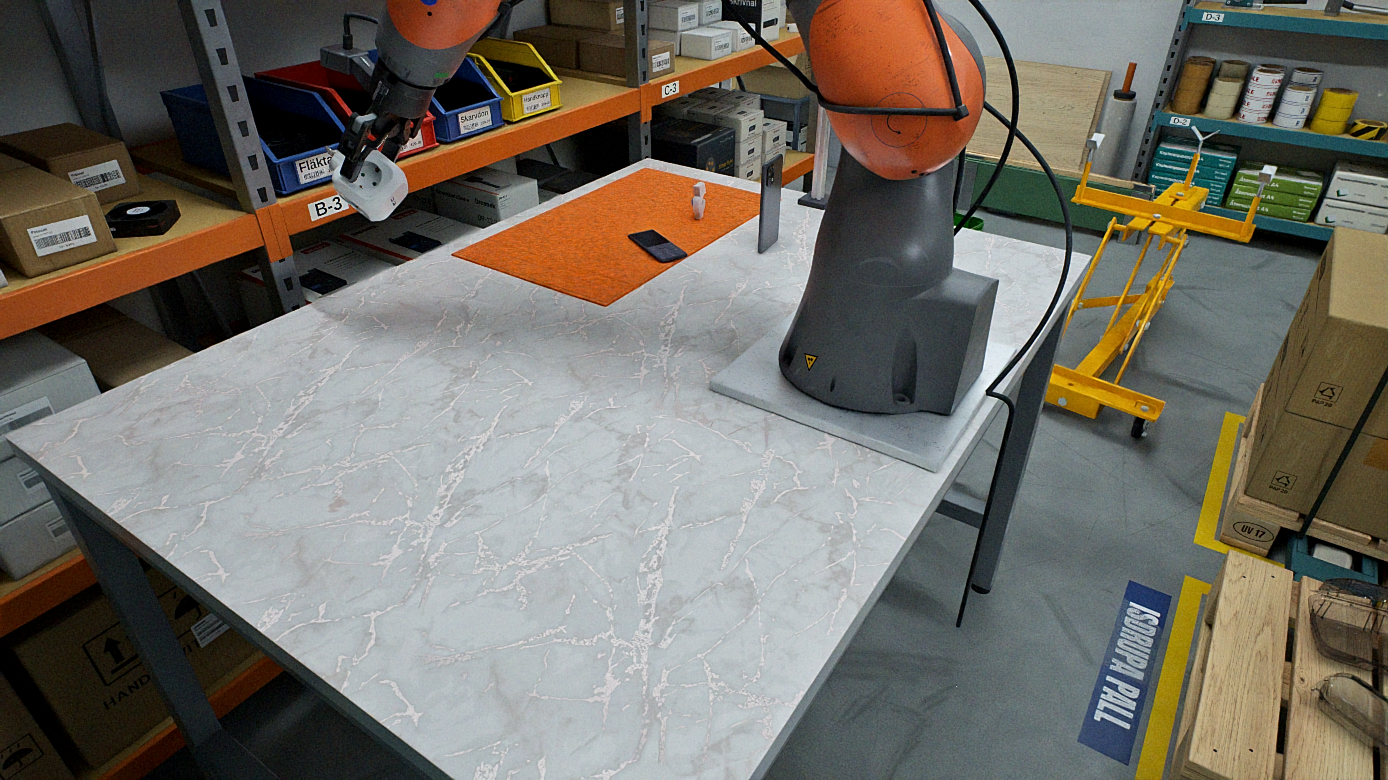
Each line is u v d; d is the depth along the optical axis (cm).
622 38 208.2
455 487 92.8
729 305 130.0
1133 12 356.6
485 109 160.3
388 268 157.1
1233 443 235.8
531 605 78.4
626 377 112.2
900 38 80.2
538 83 177.0
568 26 222.5
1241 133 333.0
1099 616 182.5
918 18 80.6
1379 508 179.9
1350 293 177.3
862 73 81.9
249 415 104.5
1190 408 250.6
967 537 203.4
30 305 105.3
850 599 79.1
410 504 90.4
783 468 95.8
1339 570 182.7
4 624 114.3
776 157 140.8
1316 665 154.2
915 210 97.2
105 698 133.0
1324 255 210.1
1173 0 346.8
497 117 163.5
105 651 130.7
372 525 87.6
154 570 133.5
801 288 135.1
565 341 120.4
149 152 151.8
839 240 98.7
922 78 80.6
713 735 66.9
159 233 119.2
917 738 157.3
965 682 167.9
